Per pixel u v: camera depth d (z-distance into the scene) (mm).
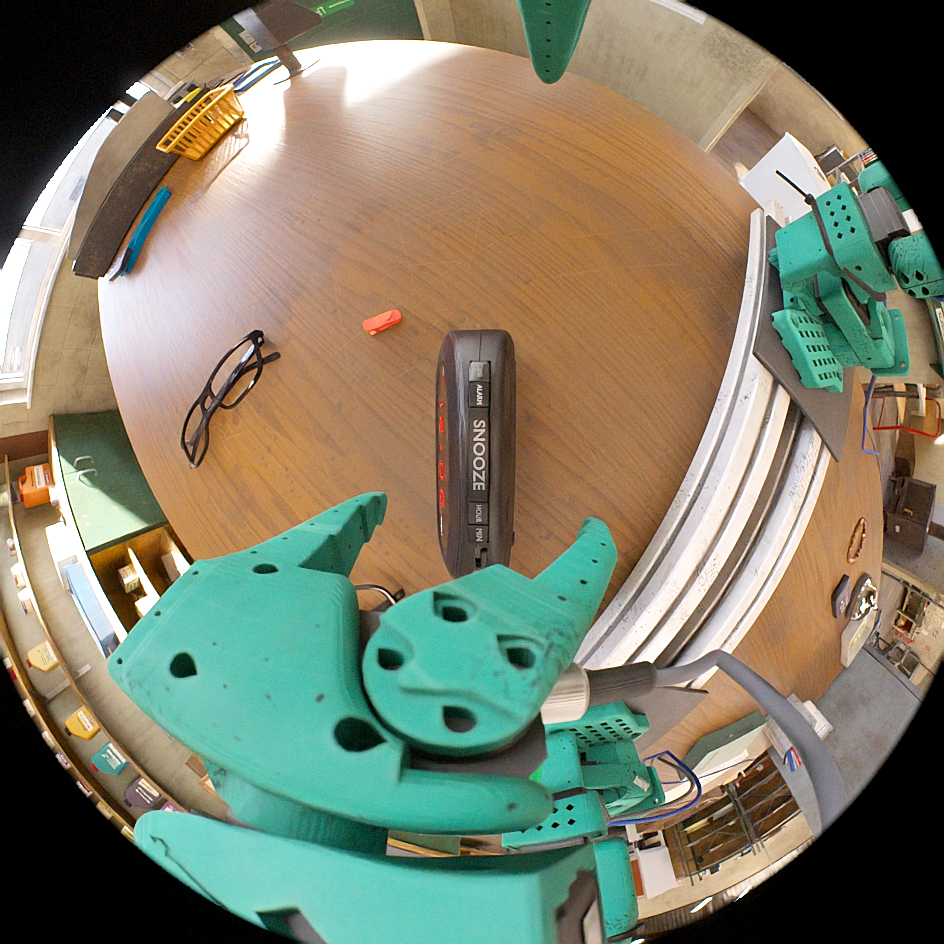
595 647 184
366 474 195
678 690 154
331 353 185
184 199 166
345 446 193
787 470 151
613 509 185
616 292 164
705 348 163
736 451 134
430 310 176
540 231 162
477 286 172
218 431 201
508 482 143
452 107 142
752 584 144
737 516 139
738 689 202
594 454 181
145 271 185
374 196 164
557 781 99
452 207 163
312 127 149
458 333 129
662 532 176
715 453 158
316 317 182
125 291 192
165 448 212
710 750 188
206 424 180
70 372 472
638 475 181
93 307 451
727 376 159
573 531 189
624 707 150
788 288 86
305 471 198
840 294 55
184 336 193
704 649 155
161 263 182
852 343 69
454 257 169
